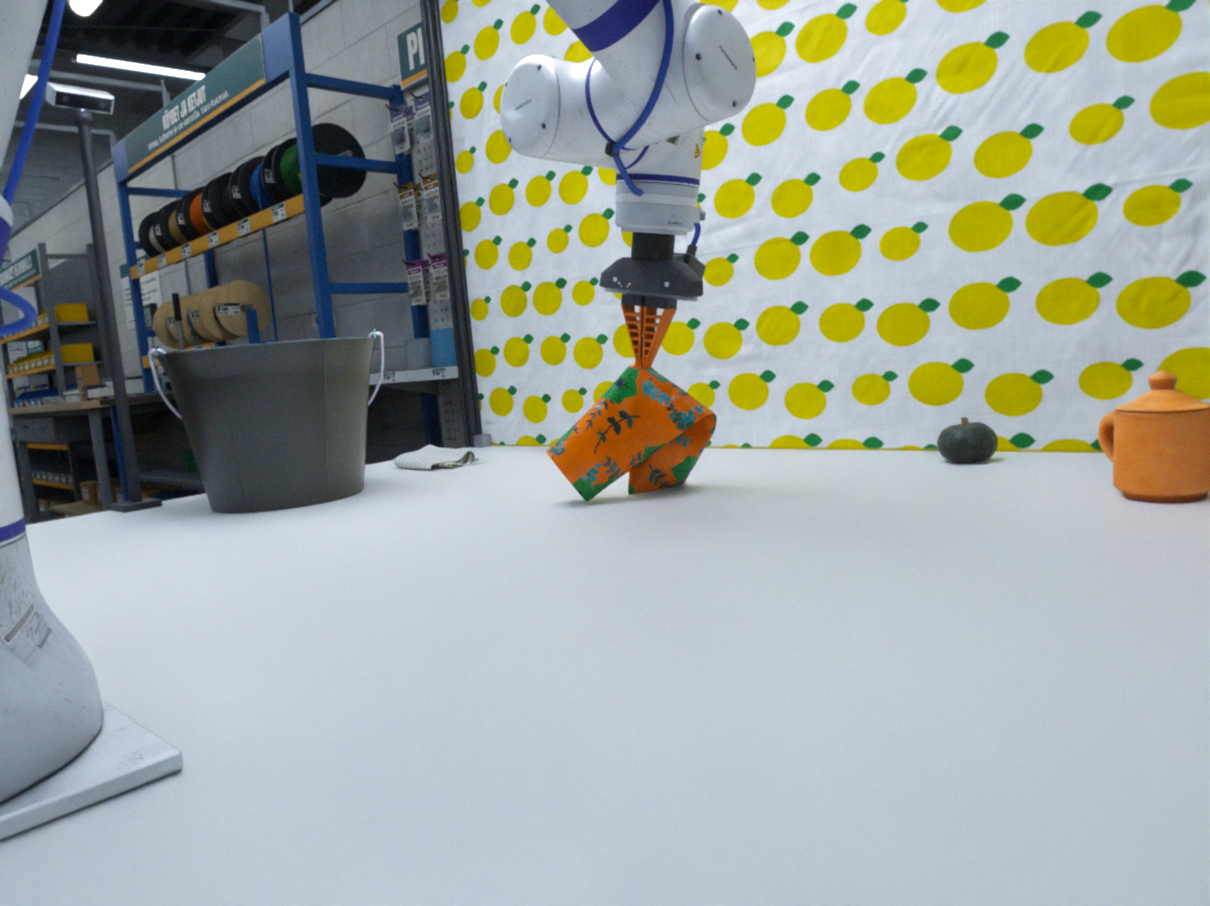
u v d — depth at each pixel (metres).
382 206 3.330
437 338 2.667
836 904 0.268
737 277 1.410
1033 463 1.048
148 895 0.303
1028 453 1.129
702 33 0.741
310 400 1.204
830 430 1.335
